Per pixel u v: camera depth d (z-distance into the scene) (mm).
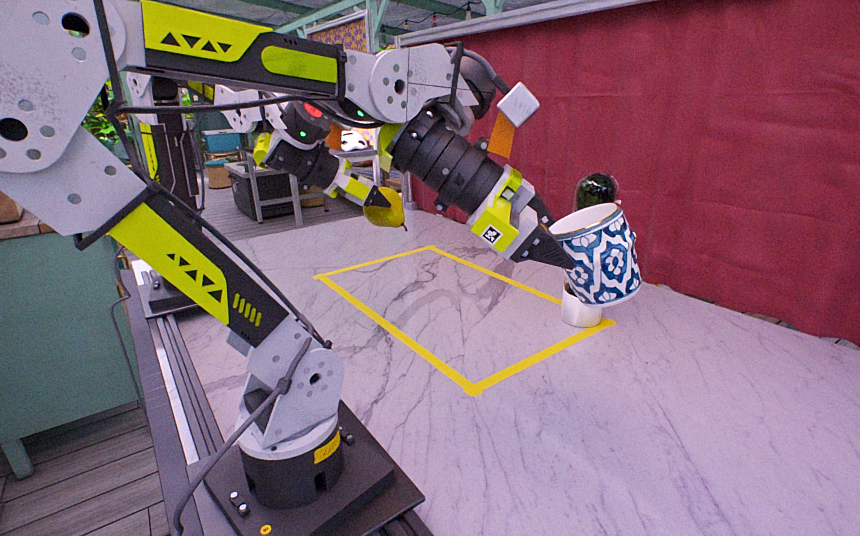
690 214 856
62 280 1415
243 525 392
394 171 4677
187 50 264
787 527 427
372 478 435
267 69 294
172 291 878
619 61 910
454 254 1169
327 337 792
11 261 1332
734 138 777
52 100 234
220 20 270
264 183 4522
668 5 813
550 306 874
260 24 8034
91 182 258
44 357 1451
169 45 258
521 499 467
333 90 327
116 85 248
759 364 672
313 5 6258
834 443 523
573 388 635
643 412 583
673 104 838
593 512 450
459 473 501
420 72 366
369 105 351
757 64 724
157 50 256
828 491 463
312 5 6265
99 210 264
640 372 664
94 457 1607
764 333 754
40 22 224
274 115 603
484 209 359
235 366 717
